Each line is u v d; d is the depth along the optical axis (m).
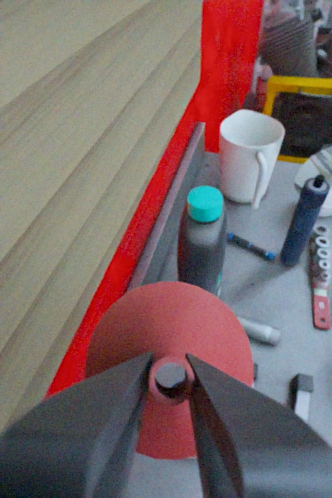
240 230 0.644
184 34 0.469
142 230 0.506
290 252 0.554
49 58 0.198
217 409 0.081
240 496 0.061
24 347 0.230
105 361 0.179
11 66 0.170
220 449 0.076
